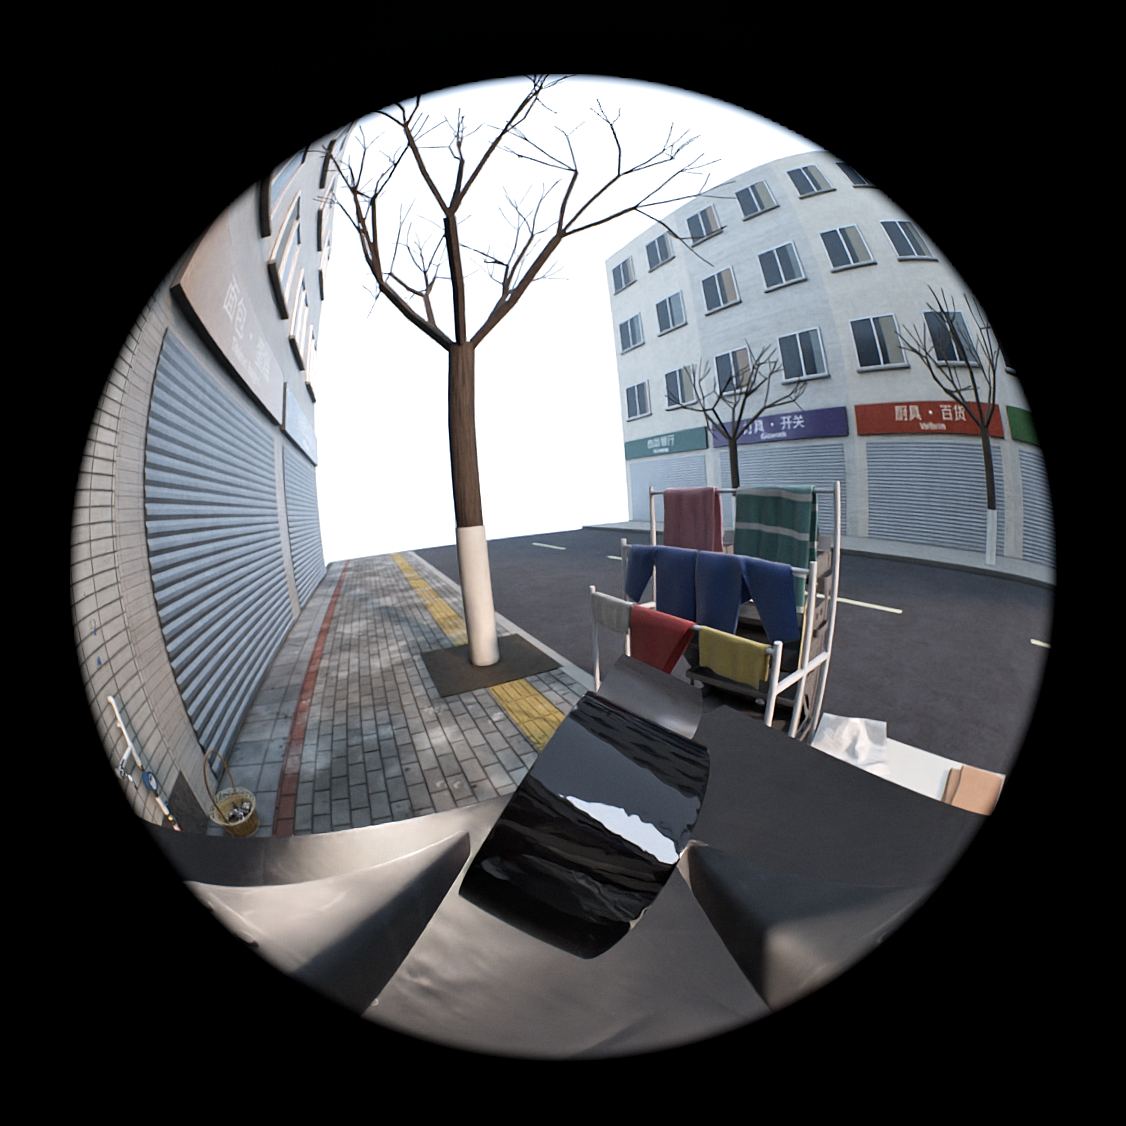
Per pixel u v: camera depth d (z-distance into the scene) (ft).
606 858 0.278
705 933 0.862
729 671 3.365
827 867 0.976
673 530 5.303
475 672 10.147
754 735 2.026
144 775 2.094
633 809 0.307
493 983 0.714
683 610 4.515
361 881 0.193
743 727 2.129
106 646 2.161
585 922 0.258
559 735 0.359
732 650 3.328
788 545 3.776
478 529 10.056
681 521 5.146
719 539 4.797
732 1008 0.468
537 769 0.328
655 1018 0.517
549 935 0.272
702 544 4.897
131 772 1.812
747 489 4.141
